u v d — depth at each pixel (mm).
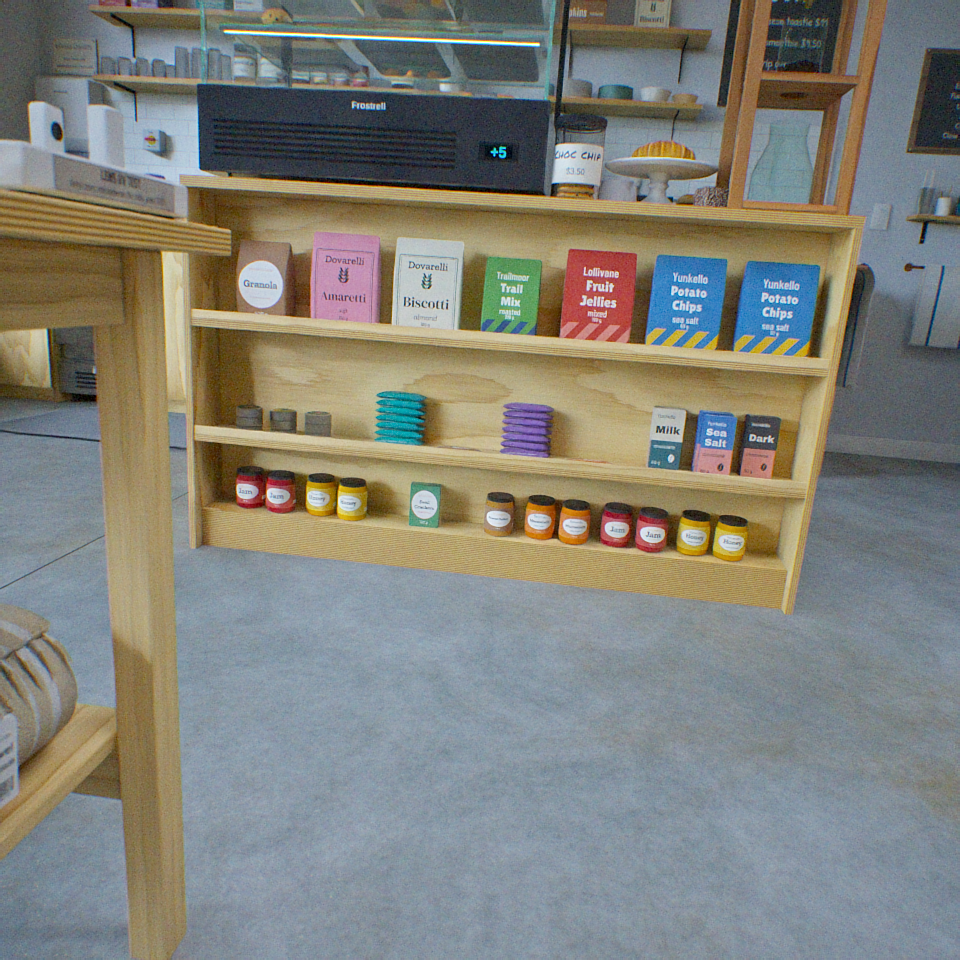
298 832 987
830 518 2652
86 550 1877
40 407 3560
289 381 1960
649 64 3577
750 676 1487
